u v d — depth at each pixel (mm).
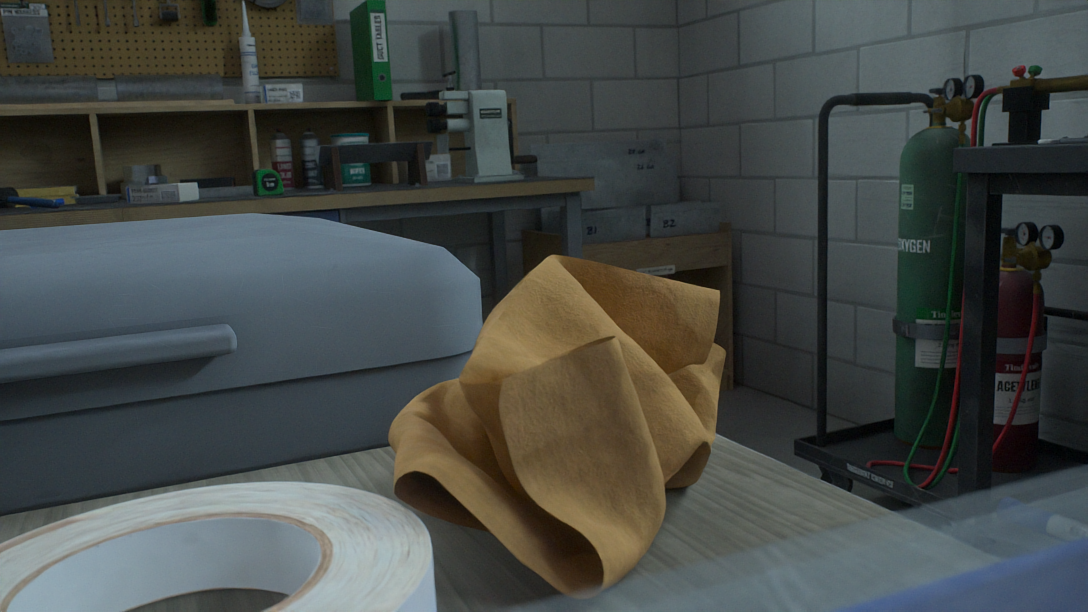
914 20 2559
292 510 277
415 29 3191
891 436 2393
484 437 329
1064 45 2165
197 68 2899
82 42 2756
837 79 2859
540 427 272
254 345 467
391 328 496
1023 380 2013
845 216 2897
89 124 2778
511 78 3366
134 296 452
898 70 2631
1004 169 1559
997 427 2084
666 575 275
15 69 2693
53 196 2584
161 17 2803
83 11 2746
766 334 3337
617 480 281
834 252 2961
